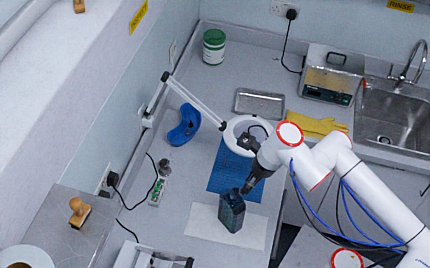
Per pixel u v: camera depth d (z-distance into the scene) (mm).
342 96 1949
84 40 1064
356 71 1861
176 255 1314
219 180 1710
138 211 1605
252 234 1563
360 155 1846
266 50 2260
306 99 2035
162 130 1868
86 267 940
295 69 2173
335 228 2404
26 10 1054
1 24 1003
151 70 1682
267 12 2143
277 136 1099
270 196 1676
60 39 1064
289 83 2102
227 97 2018
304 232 1695
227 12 2207
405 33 2007
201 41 2283
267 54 2239
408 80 2072
